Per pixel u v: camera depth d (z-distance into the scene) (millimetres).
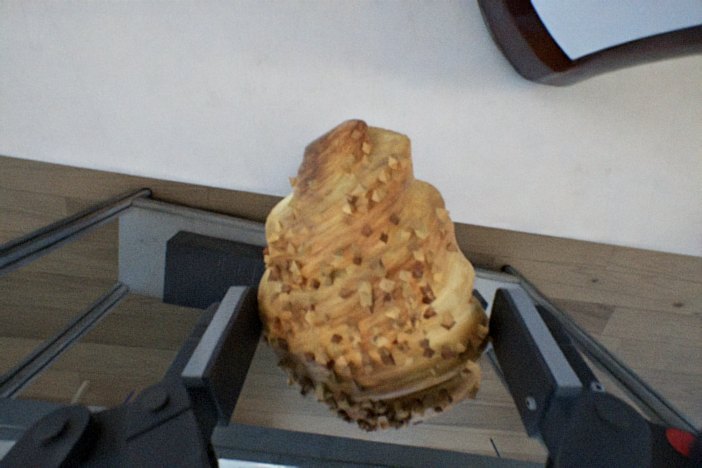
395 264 88
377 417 104
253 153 162
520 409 92
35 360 822
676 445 68
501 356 105
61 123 153
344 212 94
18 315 1353
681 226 189
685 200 183
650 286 1458
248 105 154
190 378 82
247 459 413
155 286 1169
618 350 1584
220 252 1026
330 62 150
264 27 143
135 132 156
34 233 755
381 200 94
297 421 1650
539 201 179
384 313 87
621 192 180
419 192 109
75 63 145
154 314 1384
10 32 140
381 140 117
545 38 121
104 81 148
